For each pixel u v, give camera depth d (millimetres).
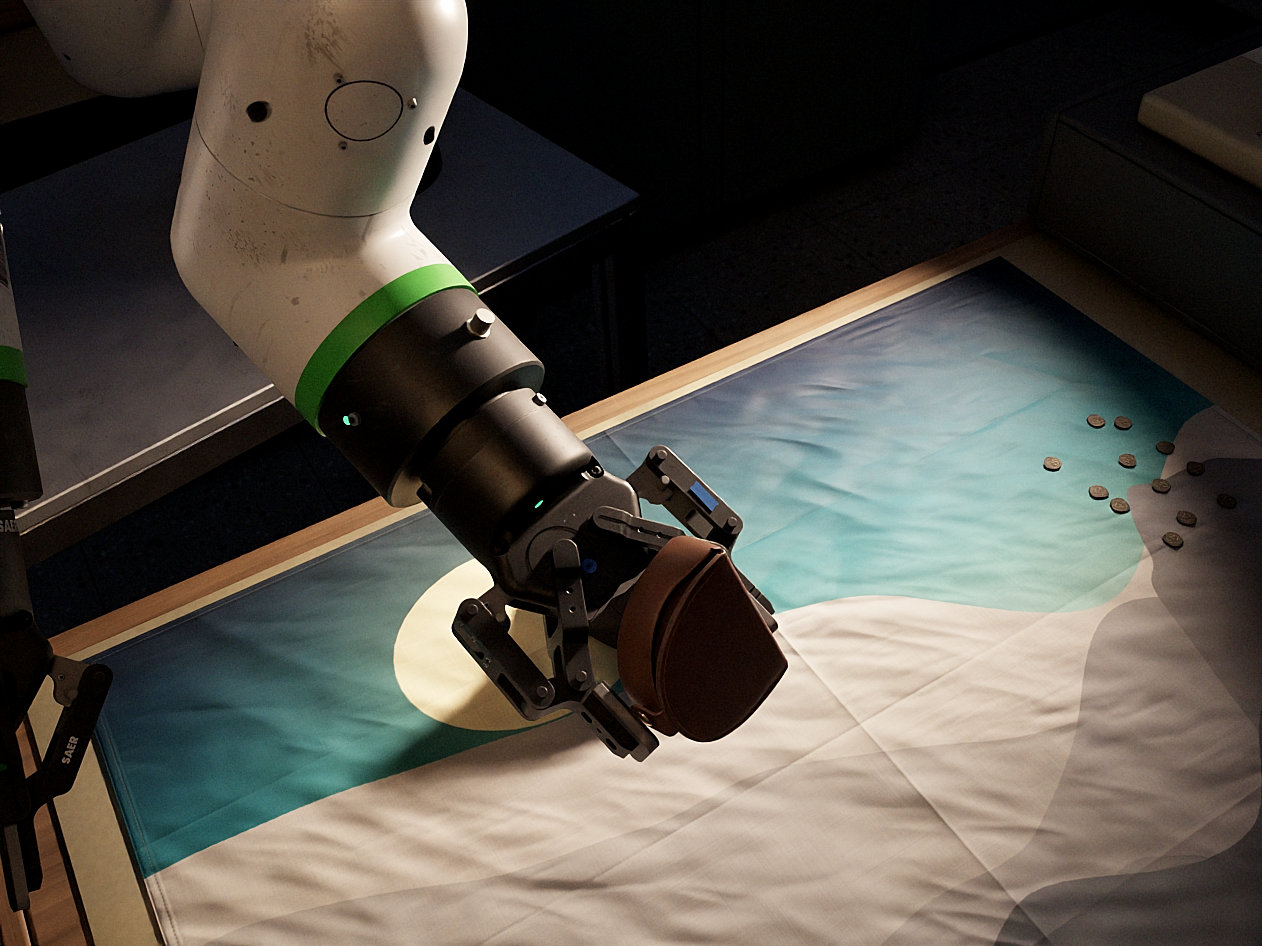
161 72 1076
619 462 860
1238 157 865
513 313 2063
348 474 2176
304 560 810
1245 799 657
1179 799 659
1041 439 857
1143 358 913
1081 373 904
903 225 2640
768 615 579
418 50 483
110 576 2031
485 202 1204
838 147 2643
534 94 2169
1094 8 3315
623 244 1224
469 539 565
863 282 2504
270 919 634
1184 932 608
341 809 677
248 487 2164
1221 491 815
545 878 643
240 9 482
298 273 557
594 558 569
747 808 667
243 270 563
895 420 877
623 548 575
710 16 2260
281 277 559
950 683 718
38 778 546
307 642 760
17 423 537
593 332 2428
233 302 573
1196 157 898
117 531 2103
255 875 652
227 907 640
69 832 676
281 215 537
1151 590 759
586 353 2384
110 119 2095
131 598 1995
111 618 784
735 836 655
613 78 2236
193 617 778
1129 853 639
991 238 1033
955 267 1007
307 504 2128
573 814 669
